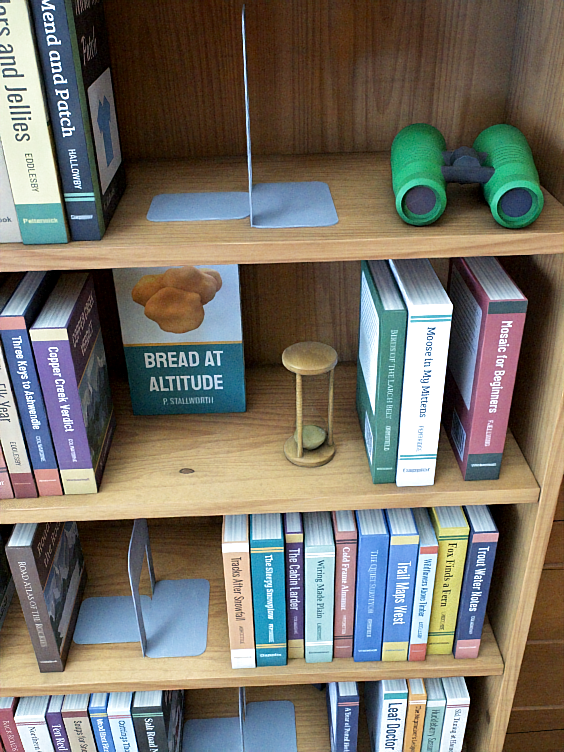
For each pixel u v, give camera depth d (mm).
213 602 990
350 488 764
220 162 818
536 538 791
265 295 933
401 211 626
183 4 762
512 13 778
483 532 803
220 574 1033
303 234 625
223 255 616
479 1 771
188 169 797
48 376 691
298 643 898
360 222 647
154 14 765
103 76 653
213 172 786
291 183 742
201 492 763
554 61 687
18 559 805
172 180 764
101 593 1007
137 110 813
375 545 808
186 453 820
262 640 878
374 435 745
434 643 903
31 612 847
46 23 536
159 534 1103
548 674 1354
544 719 1422
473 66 803
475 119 832
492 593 941
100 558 1063
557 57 679
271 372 964
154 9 763
